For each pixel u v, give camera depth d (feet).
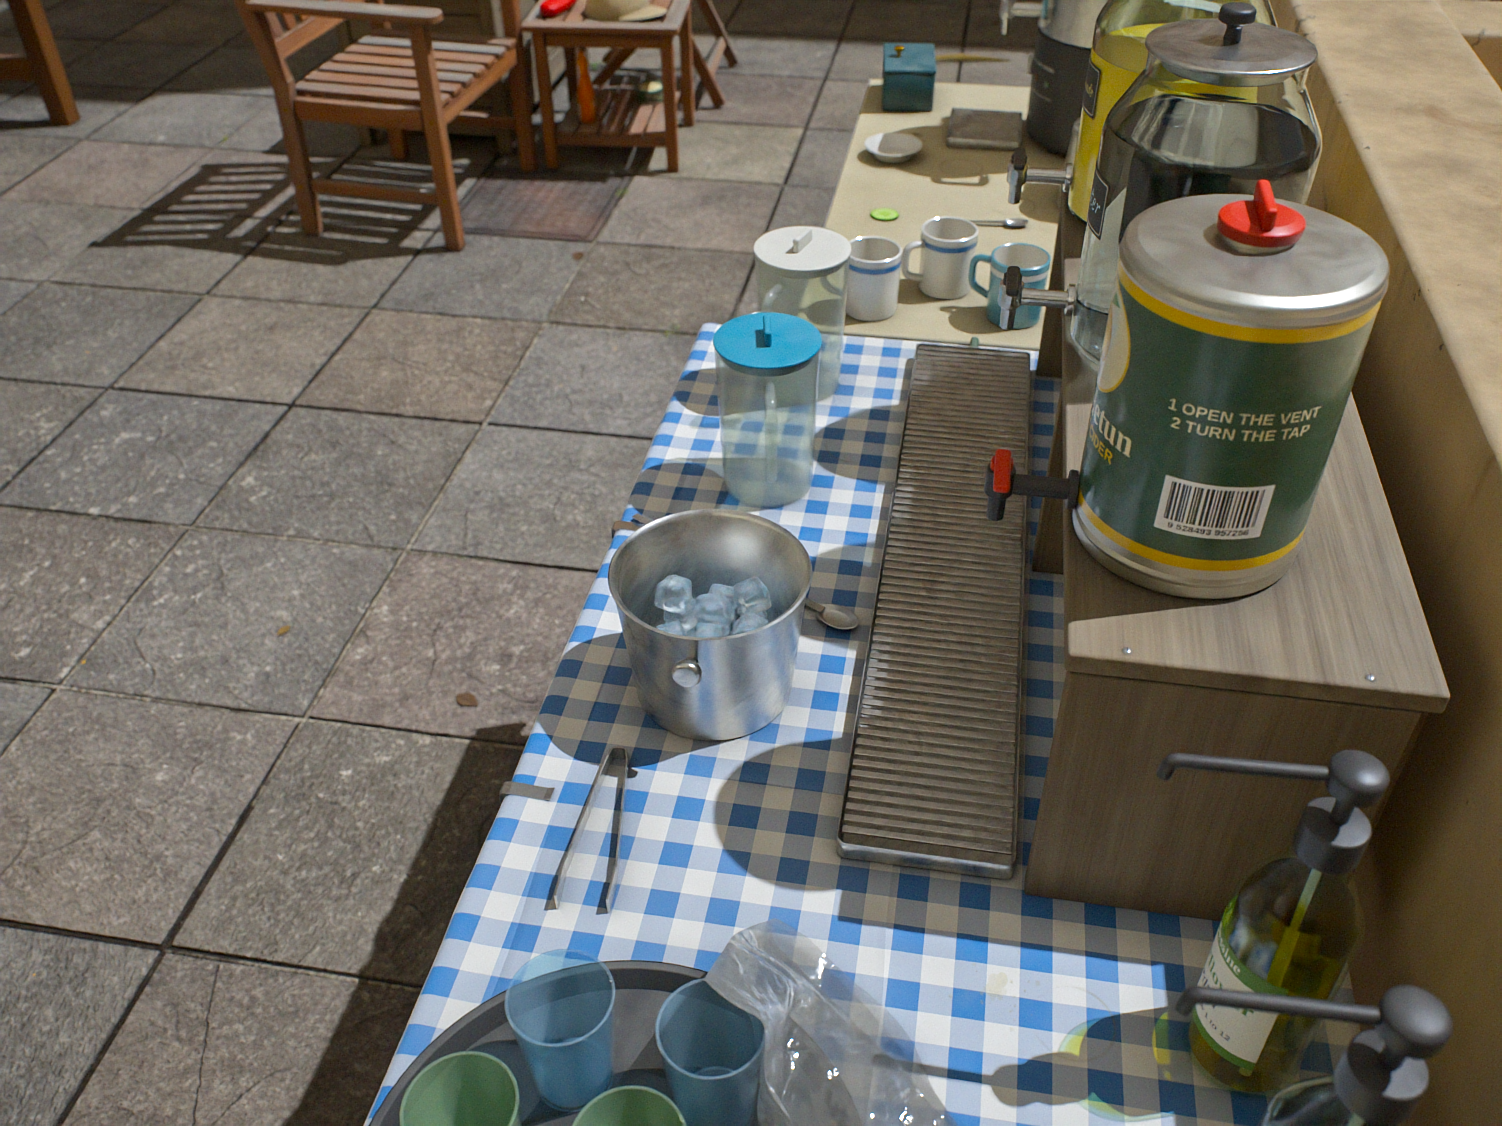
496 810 6.878
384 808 6.895
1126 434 2.884
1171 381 2.723
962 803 3.702
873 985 3.266
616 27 12.305
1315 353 2.609
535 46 12.550
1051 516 4.339
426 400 9.976
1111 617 2.993
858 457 5.040
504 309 11.077
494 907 3.453
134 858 6.656
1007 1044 3.139
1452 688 3.162
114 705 7.500
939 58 15.677
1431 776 3.242
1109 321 2.888
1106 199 3.566
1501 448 3.071
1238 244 2.687
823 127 14.176
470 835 6.752
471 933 3.387
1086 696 2.975
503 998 3.171
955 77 15.330
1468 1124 2.821
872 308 5.882
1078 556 3.165
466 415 9.810
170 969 6.149
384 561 8.486
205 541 8.665
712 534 4.042
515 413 9.828
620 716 3.988
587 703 4.032
